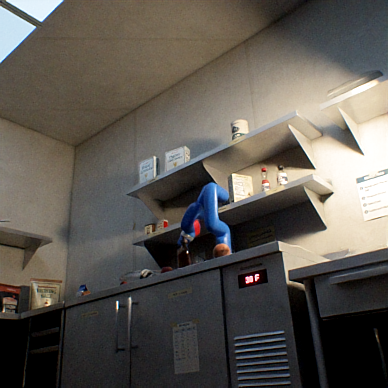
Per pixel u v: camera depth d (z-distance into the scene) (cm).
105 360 212.9
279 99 279.4
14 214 367.2
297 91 271.5
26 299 351.9
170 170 284.6
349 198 228.5
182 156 297.1
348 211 226.9
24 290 352.9
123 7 283.2
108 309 222.3
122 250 342.9
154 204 317.4
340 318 147.1
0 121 384.8
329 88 256.3
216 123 312.3
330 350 169.9
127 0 278.3
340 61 256.5
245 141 250.6
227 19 297.7
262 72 296.2
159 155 345.7
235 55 319.2
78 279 371.7
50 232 388.2
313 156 249.2
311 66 269.7
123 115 395.0
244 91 302.5
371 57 243.5
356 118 231.3
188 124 332.7
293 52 282.7
